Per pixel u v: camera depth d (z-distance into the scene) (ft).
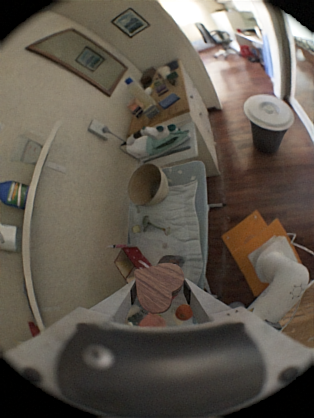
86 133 1.765
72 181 1.582
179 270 0.433
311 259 1.672
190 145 1.733
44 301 0.862
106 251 1.945
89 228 1.754
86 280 1.523
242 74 3.993
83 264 1.554
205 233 1.318
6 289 0.456
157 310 0.322
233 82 4.298
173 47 2.135
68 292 1.220
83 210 1.705
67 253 1.385
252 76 3.624
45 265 1.069
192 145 1.713
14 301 0.477
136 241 1.815
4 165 0.701
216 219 3.898
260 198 3.193
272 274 0.584
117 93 2.324
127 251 1.541
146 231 1.758
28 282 0.555
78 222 1.613
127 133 2.566
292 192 2.551
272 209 2.900
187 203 1.499
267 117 2.008
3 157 0.672
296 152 2.515
